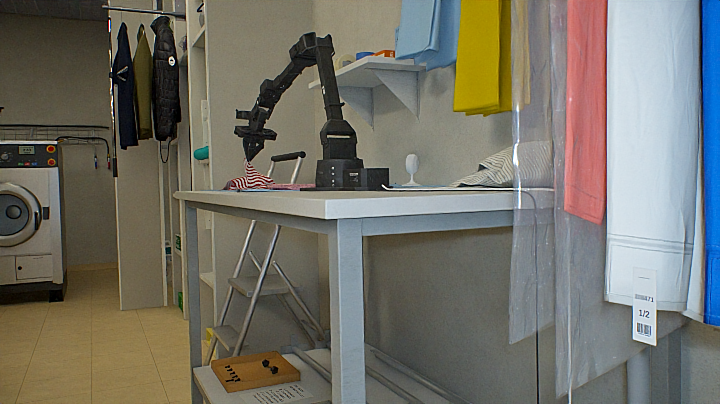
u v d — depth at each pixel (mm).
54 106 6274
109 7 3686
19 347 3377
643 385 869
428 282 2105
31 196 4555
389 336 2403
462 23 1583
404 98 2098
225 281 2928
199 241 3427
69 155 6347
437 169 2022
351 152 1570
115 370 2914
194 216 2221
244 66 2939
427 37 1693
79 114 6377
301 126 3074
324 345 2455
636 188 557
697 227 620
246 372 2153
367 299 2585
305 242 3100
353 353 860
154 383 2710
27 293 5108
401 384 1997
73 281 5702
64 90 6310
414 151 2161
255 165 2976
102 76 6463
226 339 2589
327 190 1474
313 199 846
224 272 2924
